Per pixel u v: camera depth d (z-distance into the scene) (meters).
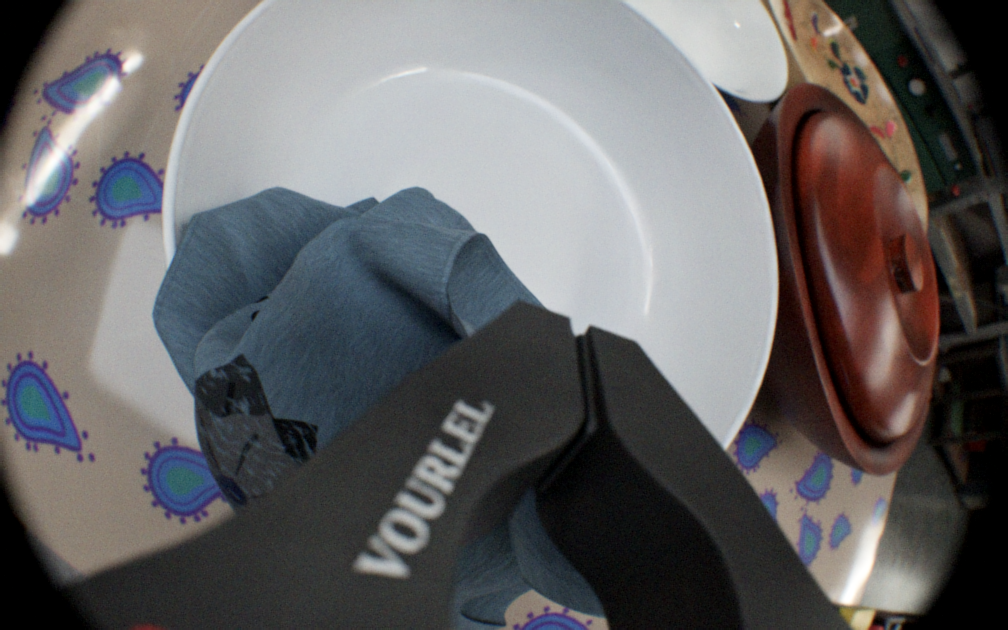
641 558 0.051
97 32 0.173
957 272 1.322
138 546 0.151
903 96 0.766
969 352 1.498
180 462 0.170
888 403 0.202
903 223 0.254
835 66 0.473
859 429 0.215
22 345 0.141
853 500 0.349
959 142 0.729
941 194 1.406
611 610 0.054
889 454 0.226
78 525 0.138
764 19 0.327
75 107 0.167
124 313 0.171
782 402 0.241
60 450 0.143
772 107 0.391
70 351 0.155
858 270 0.198
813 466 0.323
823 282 0.202
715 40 0.344
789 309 0.203
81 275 0.163
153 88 0.189
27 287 0.146
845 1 0.889
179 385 0.177
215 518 0.172
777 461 0.305
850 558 0.340
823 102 0.264
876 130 0.481
